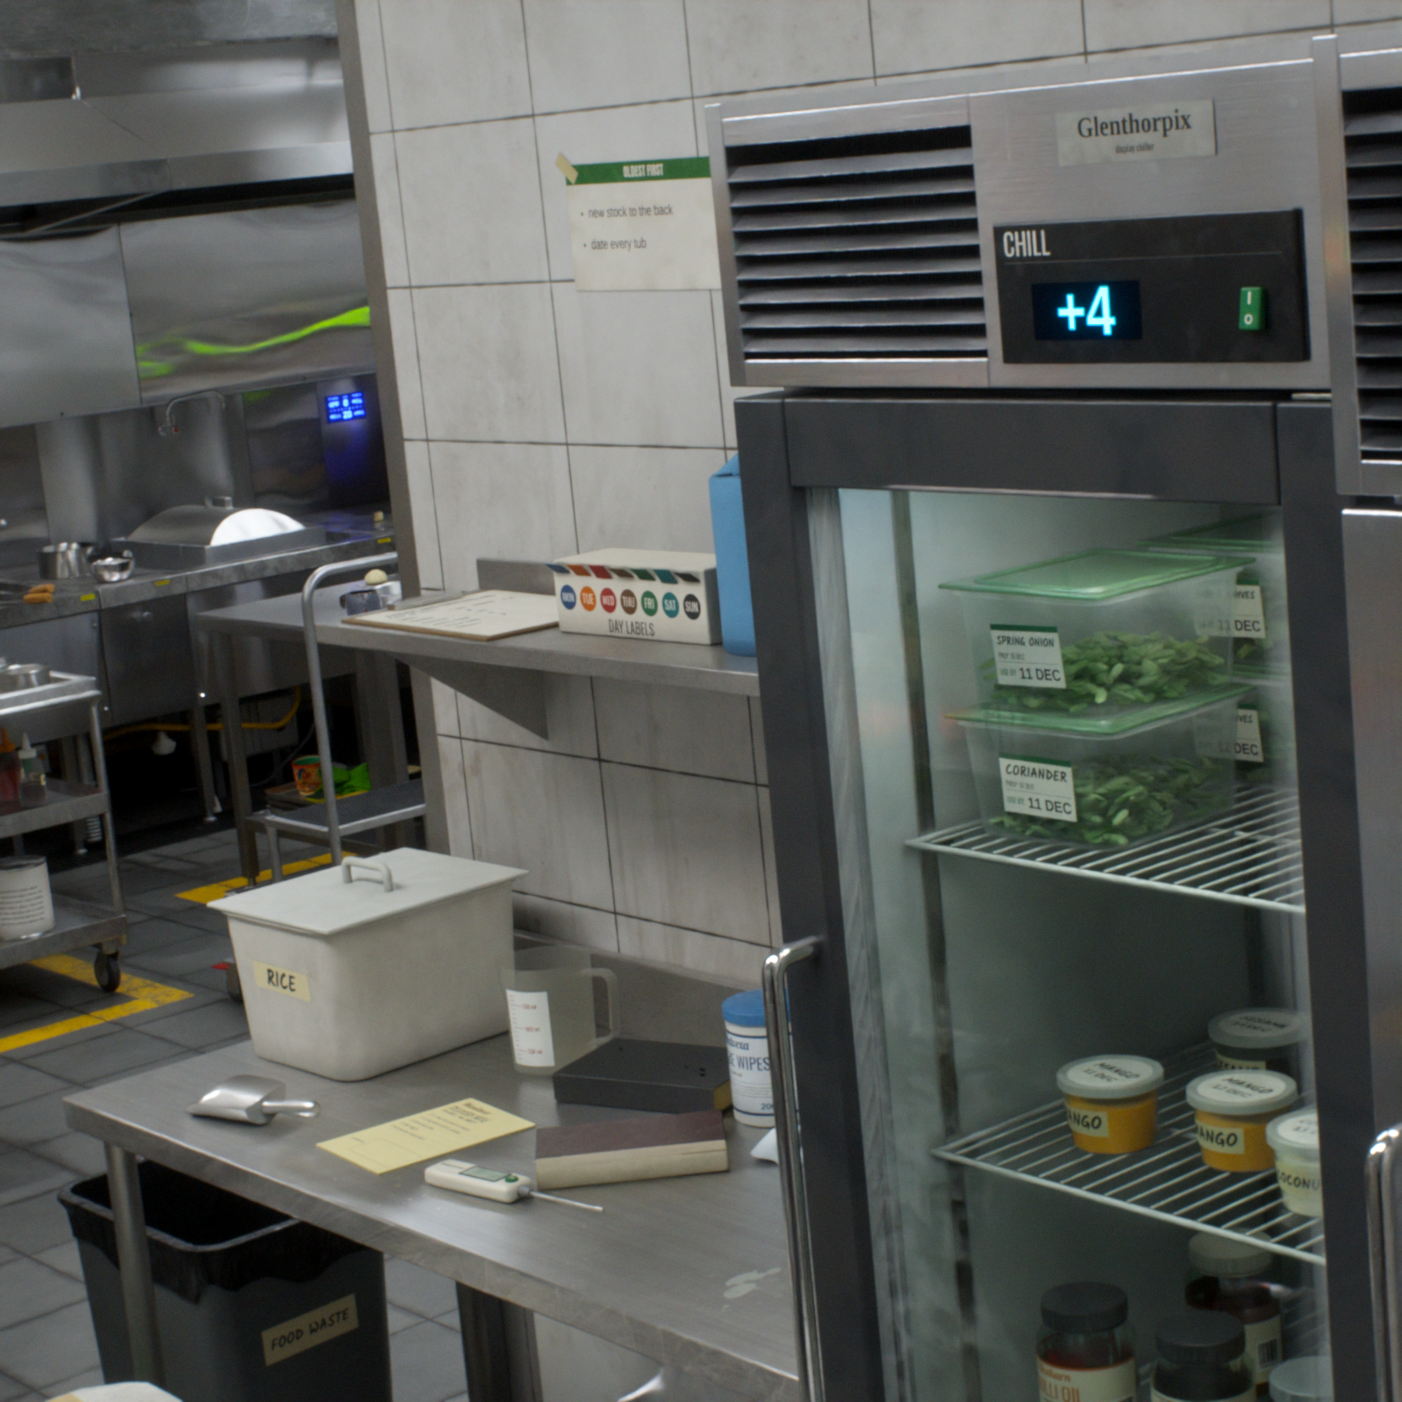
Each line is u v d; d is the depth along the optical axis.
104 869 8.821
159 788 9.934
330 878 3.879
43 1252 5.661
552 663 3.333
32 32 9.029
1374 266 1.819
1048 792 2.386
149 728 9.242
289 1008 3.740
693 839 3.639
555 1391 3.034
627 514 3.616
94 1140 6.302
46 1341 5.218
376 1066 3.702
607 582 3.365
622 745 3.713
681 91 3.392
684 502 3.529
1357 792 1.871
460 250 3.774
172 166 8.923
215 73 9.557
